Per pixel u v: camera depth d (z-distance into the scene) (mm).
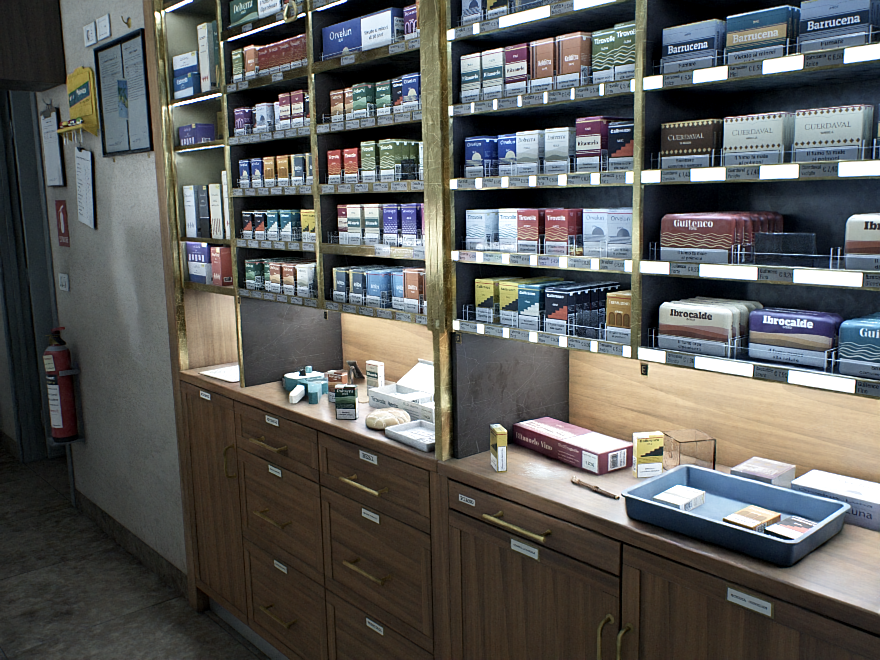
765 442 1624
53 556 3421
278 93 2422
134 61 2769
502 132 1757
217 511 2692
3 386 4814
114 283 3199
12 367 4578
